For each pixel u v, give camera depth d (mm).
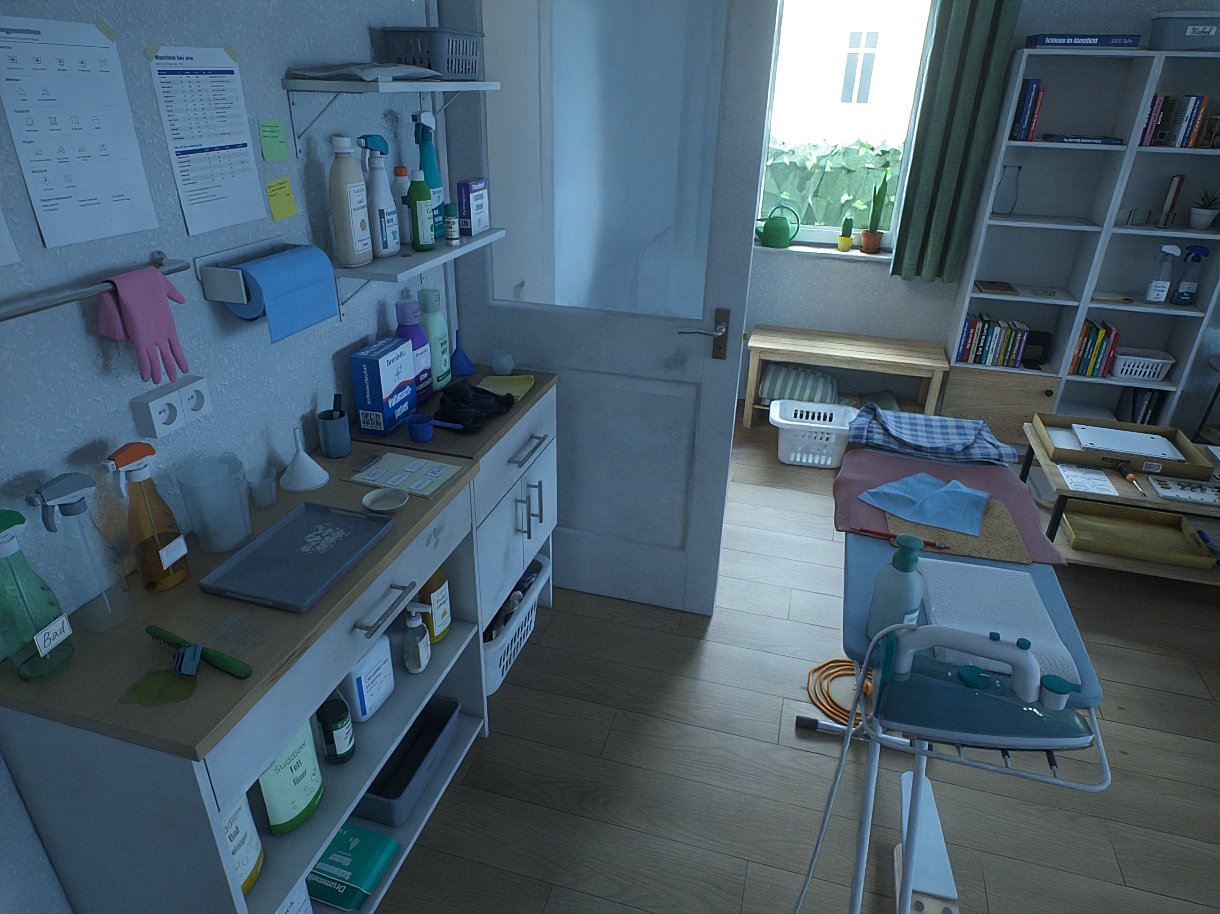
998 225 3733
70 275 1177
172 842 1152
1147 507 2585
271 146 1547
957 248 3722
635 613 2686
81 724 1073
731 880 1801
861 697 1094
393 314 2084
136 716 1067
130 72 1225
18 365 1120
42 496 1102
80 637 1210
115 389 1283
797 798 2011
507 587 2182
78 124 1153
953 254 3734
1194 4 3223
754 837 1905
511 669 2419
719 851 1868
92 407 1246
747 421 4107
